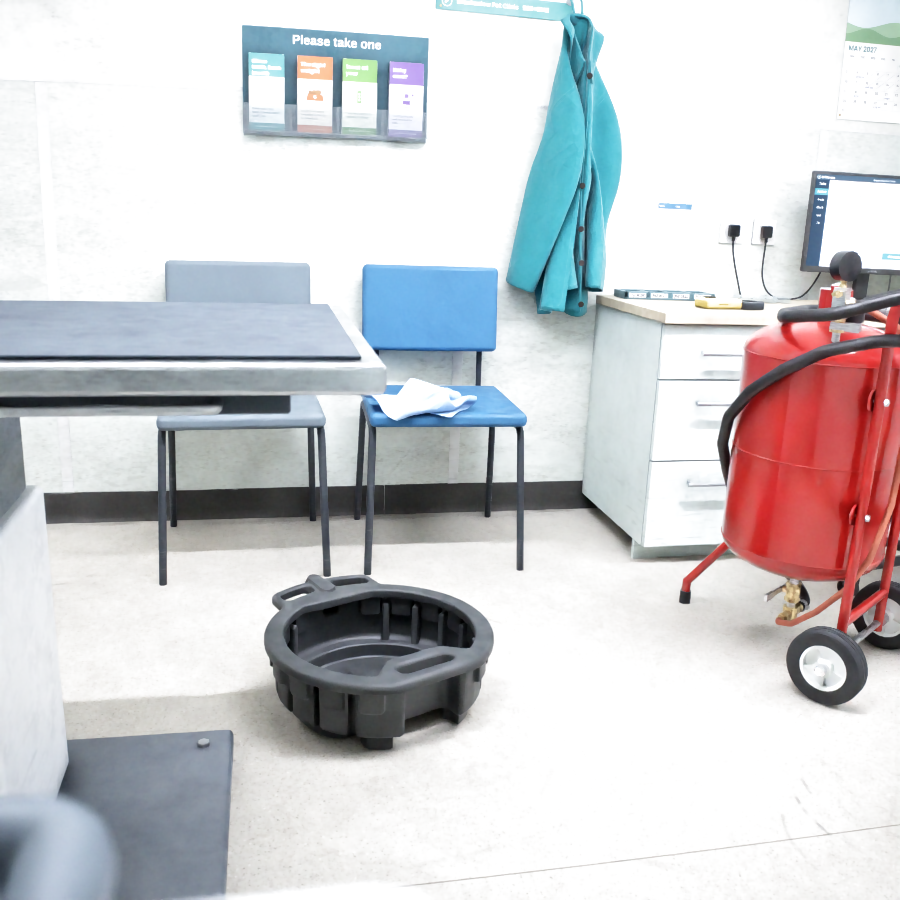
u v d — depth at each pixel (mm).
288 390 928
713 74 2790
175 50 2475
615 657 2039
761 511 1916
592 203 2682
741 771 1623
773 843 1431
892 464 1855
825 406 1795
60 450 2697
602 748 1683
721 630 2193
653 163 2827
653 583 2467
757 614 2291
